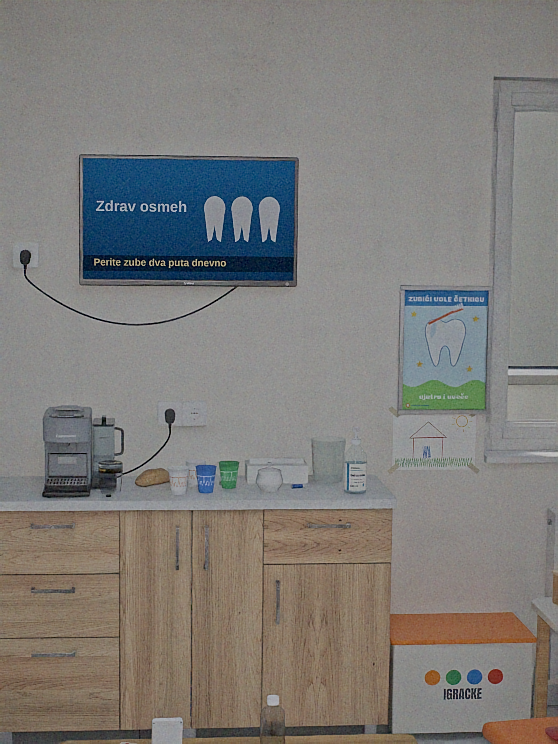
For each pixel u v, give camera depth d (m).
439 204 5.157
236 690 4.824
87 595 4.742
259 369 5.161
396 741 3.744
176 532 4.712
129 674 4.784
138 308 5.098
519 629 5.102
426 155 5.134
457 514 5.285
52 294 5.065
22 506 4.672
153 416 5.144
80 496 4.730
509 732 3.725
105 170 4.976
